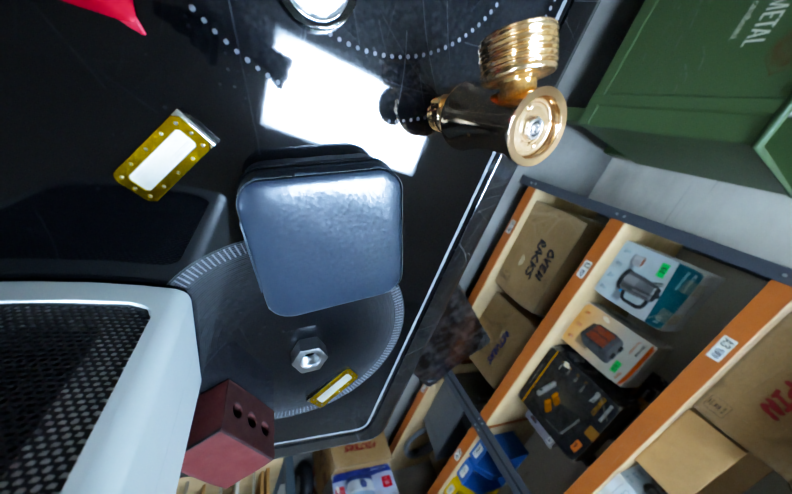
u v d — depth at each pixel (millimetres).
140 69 150
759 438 785
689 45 952
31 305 160
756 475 924
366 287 213
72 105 147
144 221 183
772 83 783
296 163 178
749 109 807
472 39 206
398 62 195
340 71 185
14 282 168
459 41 203
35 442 111
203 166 181
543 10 216
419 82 206
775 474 1043
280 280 183
